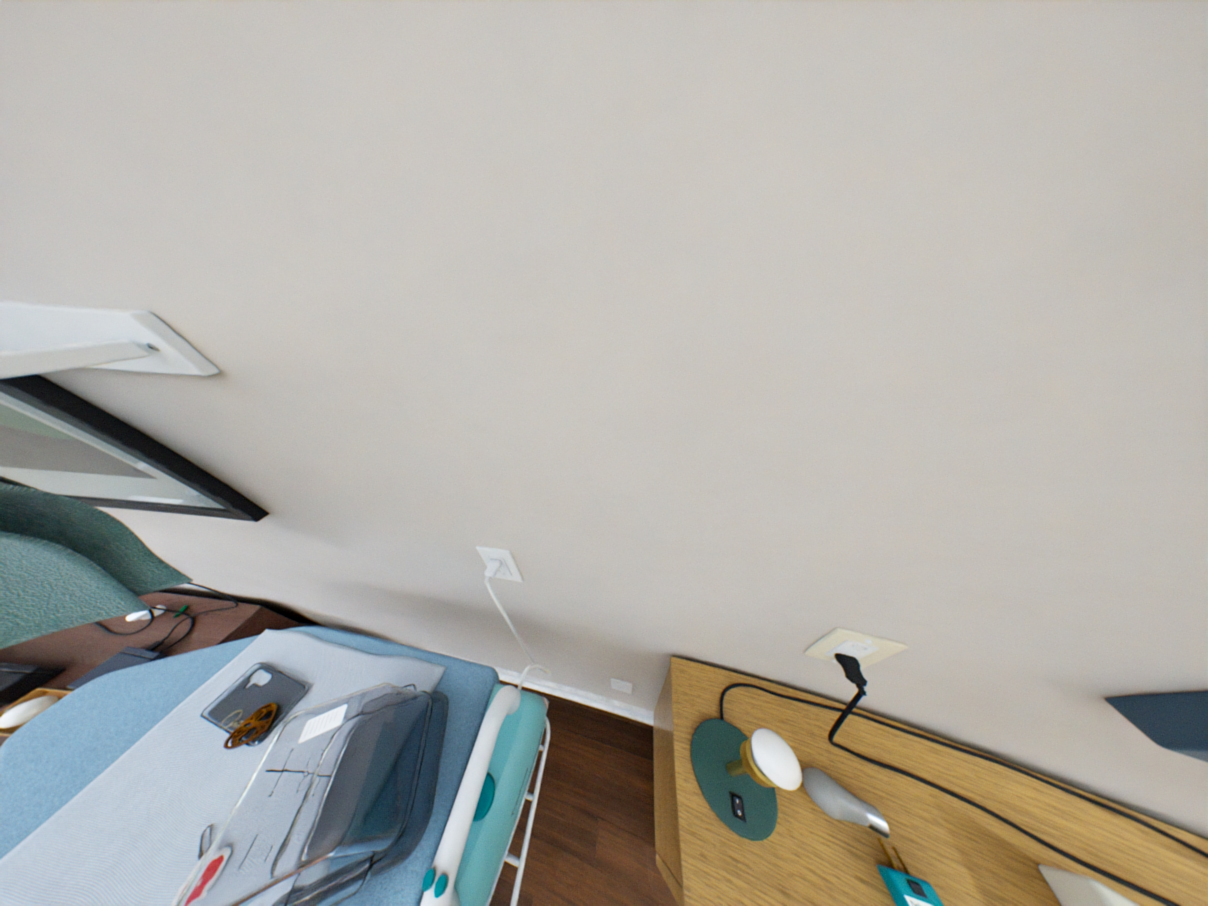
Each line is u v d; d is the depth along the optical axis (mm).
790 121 153
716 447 280
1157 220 162
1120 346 189
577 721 1211
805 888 464
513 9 153
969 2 136
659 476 321
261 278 276
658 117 159
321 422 398
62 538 428
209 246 269
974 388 209
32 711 1084
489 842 430
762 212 172
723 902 459
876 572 344
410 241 223
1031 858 488
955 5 136
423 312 257
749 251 183
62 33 212
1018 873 480
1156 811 527
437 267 230
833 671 533
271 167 219
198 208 251
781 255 181
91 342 329
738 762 472
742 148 160
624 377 254
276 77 191
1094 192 158
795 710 583
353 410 367
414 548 620
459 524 503
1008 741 521
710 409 255
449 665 628
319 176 214
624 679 932
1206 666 328
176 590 1506
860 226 169
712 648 603
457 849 382
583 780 1097
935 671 448
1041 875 481
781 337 208
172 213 260
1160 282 173
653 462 310
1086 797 522
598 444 311
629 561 455
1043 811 514
